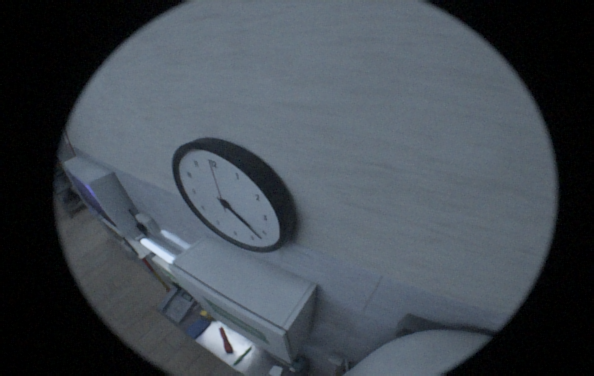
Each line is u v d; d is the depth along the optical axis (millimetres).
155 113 382
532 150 156
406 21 148
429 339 269
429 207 238
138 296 2138
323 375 1265
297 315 405
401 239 284
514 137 159
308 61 205
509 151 167
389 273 336
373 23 160
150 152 484
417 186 230
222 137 332
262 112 269
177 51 271
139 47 300
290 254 446
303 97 232
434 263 281
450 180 209
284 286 459
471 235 231
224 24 218
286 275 483
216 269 493
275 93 244
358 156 243
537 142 150
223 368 1598
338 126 233
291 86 230
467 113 169
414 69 169
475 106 162
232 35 223
